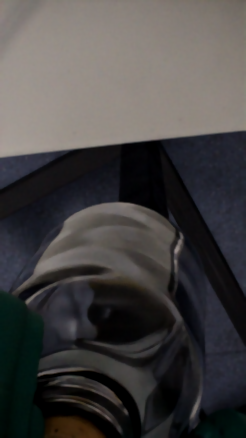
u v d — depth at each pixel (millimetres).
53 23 308
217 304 1301
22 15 307
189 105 315
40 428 117
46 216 1267
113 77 313
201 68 312
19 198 1048
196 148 1237
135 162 826
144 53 310
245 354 1323
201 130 318
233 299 1080
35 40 309
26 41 310
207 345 1320
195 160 1242
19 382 121
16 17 307
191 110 316
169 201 1047
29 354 126
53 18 307
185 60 311
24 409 117
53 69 312
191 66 311
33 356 127
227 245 1276
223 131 319
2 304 131
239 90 314
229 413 147
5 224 1271
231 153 1239
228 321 1309
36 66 312
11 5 306
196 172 1247
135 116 317
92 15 307
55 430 124
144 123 317
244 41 309
